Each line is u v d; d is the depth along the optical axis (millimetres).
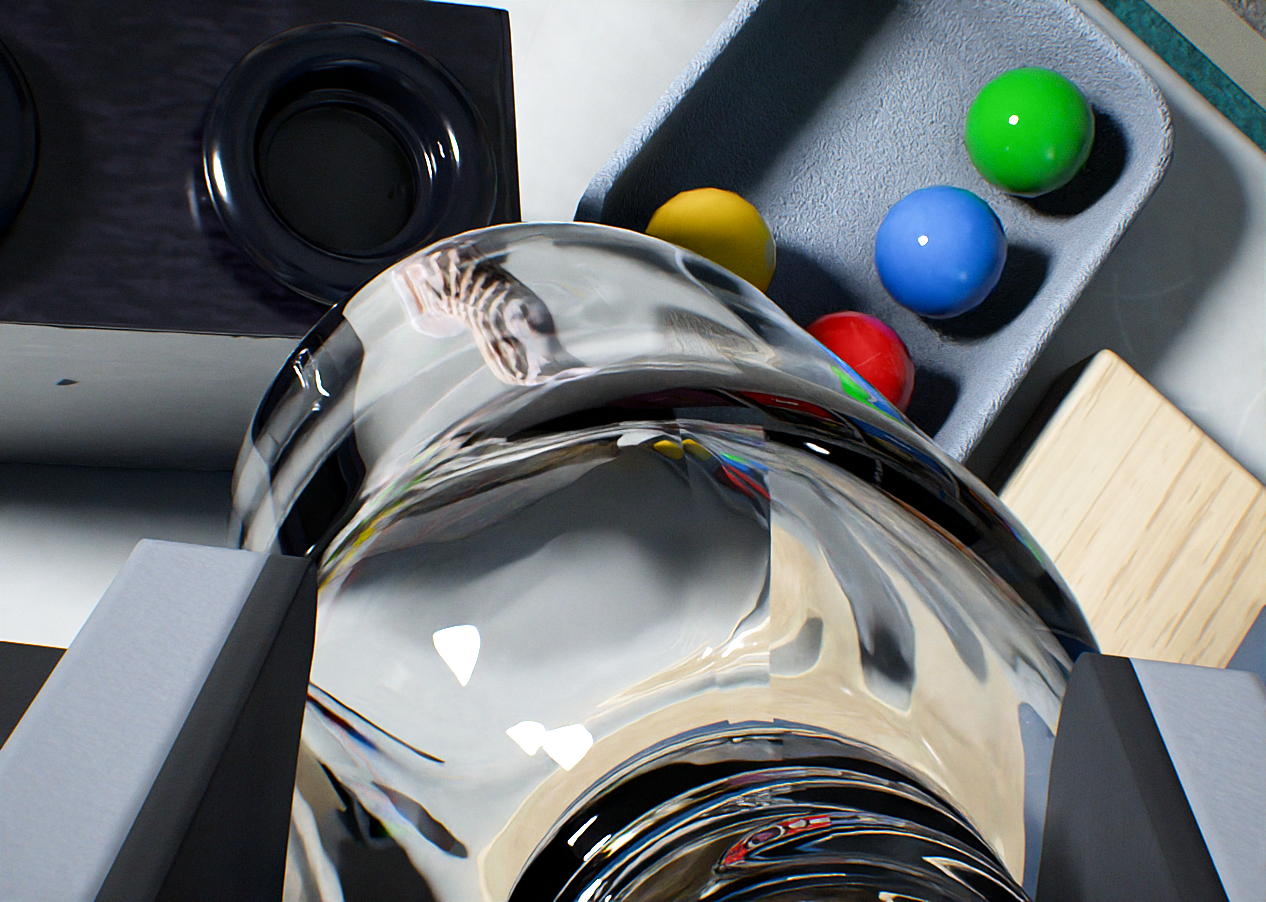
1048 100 507
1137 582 501
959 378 507
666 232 478
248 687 96
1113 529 502
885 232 499
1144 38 1182
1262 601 510
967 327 516
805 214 511
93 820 84
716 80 504
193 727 92
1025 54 530
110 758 89
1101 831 103
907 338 512
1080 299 532
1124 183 519
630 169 478
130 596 103
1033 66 515
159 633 100
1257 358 543
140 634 100
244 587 106
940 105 528
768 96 515
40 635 444
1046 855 114
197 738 91
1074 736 111
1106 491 504
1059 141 507
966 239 493
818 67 520
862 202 516
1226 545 510
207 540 458
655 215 483
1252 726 104
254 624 102
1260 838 94
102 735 91
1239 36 1204
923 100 527
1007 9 524
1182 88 554
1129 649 497
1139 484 507
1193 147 551
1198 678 109
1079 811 108
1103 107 528
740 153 510
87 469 454
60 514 450
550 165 498
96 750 89
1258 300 547
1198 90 1186
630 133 480
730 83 510
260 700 99
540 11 506
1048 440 503
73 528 451
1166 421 512
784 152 513
